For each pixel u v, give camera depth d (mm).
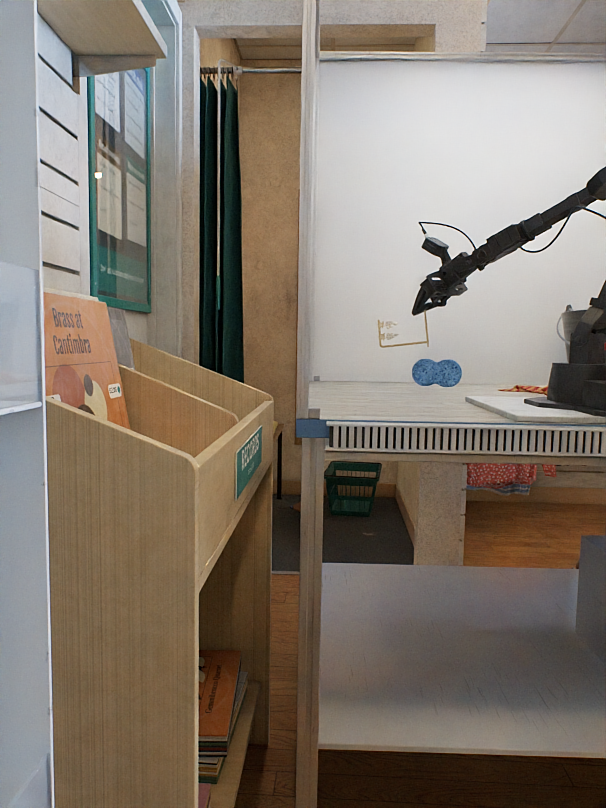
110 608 666
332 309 2056
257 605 1472
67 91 1368
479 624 1646
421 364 1909
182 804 683
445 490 2438
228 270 2614
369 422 1033
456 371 1847
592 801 1336
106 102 1891
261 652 1483
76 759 685
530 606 1766
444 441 1010
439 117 1991
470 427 1006
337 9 2291
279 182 3794
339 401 1362
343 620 1656
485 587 1898
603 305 1165
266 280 3854
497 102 1982
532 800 1336
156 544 657
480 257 1329
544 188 2004
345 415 1101
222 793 1118
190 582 659
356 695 1304
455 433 1008
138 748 680
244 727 1310
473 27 2272
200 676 1336
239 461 924
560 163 1995
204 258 2561
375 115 1995
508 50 3561
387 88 1986
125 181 2075
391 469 3924
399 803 1320
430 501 2445
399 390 1714
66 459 653
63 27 1278
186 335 2434
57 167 1328
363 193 2019
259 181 3800
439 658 1464
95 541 660
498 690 1333
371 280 2044
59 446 652
